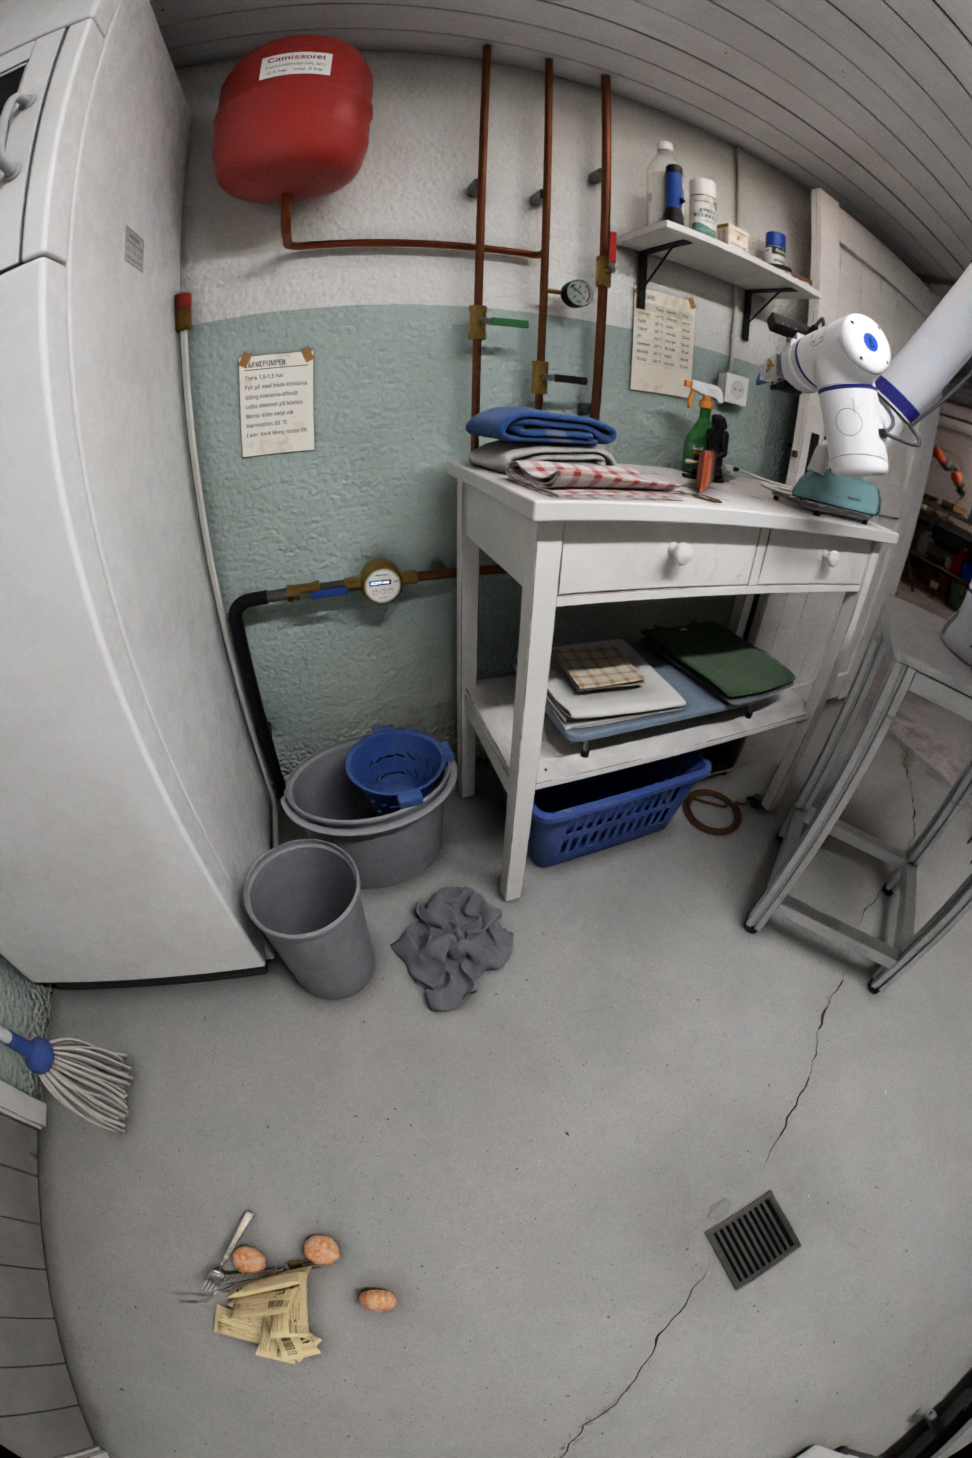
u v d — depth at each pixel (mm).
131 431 487
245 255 606
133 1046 712
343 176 468
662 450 1128
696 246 683
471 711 1149
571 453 772
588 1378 263
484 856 1222
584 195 686
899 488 1279
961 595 3255
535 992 923
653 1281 416
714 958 967
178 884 647
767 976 912
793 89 287
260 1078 723
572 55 369
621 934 1035
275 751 1201
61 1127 508
